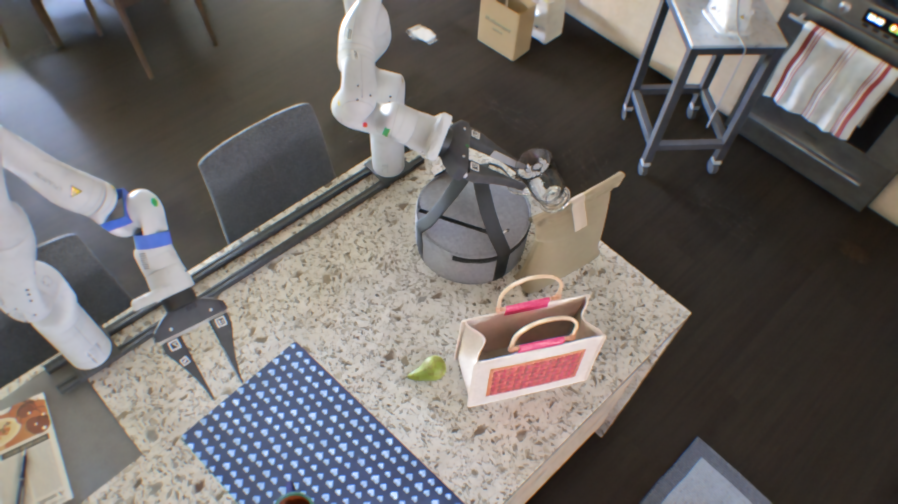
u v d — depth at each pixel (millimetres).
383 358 1596
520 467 1464
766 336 2716
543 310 1480
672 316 1697
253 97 3357
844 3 2570
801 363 2654
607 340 1650
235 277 1678
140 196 1217
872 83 2590
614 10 3504
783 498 2351
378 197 1871
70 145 3125
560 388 1573
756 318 2762
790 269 2910
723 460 2414
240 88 3390
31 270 1186
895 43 2525
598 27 3743
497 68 3563
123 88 3352
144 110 3273
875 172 2869
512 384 1483
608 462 2396
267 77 3444
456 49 3635
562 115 3384
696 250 2945
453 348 1619
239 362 1573
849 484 2390
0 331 1654
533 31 3640
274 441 1470
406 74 3504
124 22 3150
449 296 1700
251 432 1479
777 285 2860
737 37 2580
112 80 3381
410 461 1459
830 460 2436
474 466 1461
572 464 2386
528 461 1472
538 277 1329
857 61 2592
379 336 1628
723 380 2598
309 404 1521
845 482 2393
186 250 2824
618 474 2374
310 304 1669
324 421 1501
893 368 2660
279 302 1668
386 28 1449
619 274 1762
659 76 3586
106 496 1390
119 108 3273
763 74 2691
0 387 1729
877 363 2669
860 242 3011
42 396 1499
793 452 2447
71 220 2885
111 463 1428
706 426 2489
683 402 2539
